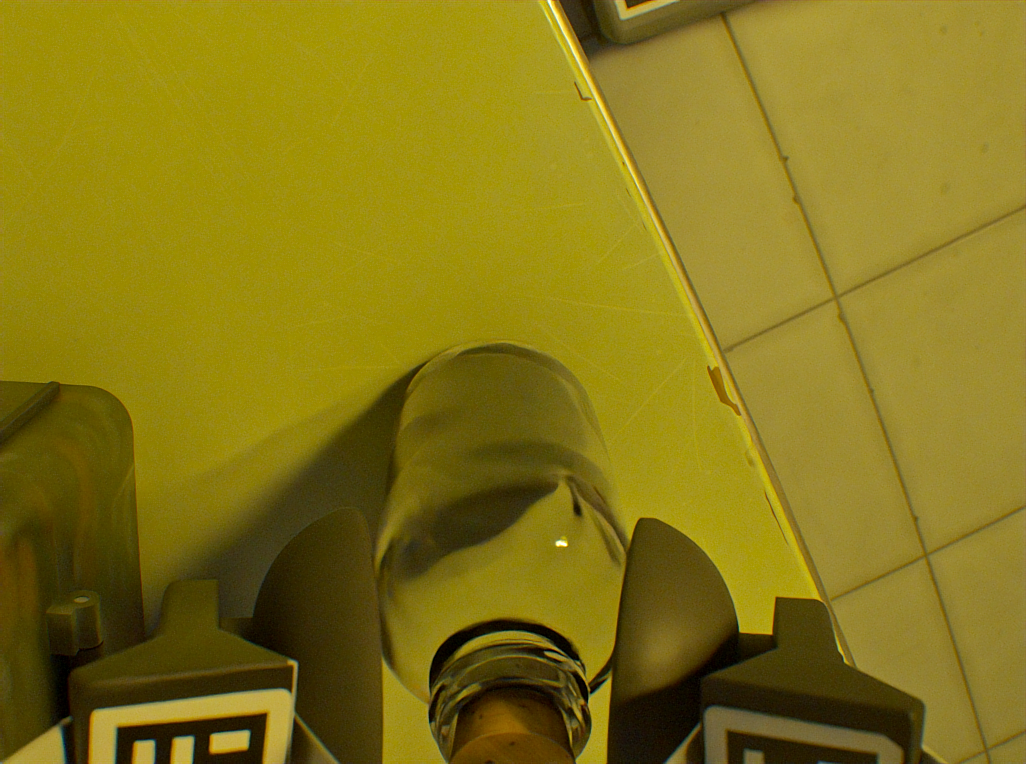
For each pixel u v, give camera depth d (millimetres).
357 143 188
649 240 197
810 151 935
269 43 181
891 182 947
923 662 1154
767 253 970
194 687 86
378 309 200
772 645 119
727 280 979
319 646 108
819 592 230
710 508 218
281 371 204
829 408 1031
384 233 195
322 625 109
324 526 121
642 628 109
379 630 108
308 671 108
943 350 1011
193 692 86
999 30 894
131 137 186
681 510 218
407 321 201
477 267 198
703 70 906
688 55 901
